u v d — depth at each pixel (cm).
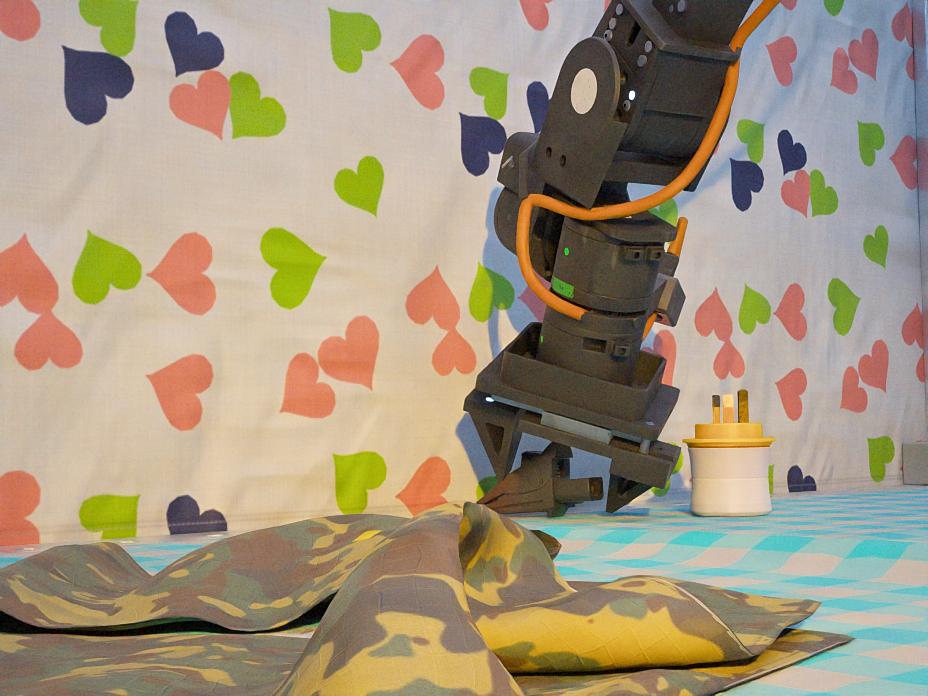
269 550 42.2
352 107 83.5
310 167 81.4
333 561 40.5
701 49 69.2
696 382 101.8
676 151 74.1
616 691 25.0
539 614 28.6
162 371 74.7
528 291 91.8
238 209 78.2
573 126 72.8
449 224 87.8
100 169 73.0
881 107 118.7
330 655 22.7
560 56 94.8
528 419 78.2
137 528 73.3
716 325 103.6
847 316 114.0
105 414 72.5
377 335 83.8
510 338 90.6
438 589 23.9
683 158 75.9
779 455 107.5
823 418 111.3
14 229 69.9
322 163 81.9
